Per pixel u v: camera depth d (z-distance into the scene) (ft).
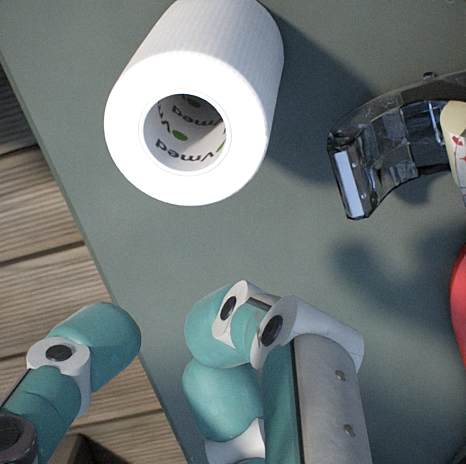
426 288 1.103
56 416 0.591
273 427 0.454
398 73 0.981
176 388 1.222
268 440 0.453
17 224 3.978
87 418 4.461
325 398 0.455
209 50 0.756
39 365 0.622
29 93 1.044
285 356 0.491
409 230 1.069
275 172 1.054
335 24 0.964
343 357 0.494
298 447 0.429
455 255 1.077
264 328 0.530
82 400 0.638
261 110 0.760
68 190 1.098
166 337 1.184
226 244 1.107
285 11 0.964
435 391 1.174
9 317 4.224
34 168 3.837
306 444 0.428
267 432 0.459
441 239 1.069
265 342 0.519
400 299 1.115
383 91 0.992
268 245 1.101
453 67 0.971
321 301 1.130
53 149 1.074
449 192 1.040
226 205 1.082
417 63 0.973
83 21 0.995
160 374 1.214
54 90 1.038
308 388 0.461
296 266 1.110
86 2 0.985
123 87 0.764
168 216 1.098
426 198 1.047
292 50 0.983
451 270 1.087
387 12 0.952
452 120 0.862
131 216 1.104
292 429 0.442
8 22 1.006
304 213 1.075
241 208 1.081
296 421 0.445
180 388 1.221
